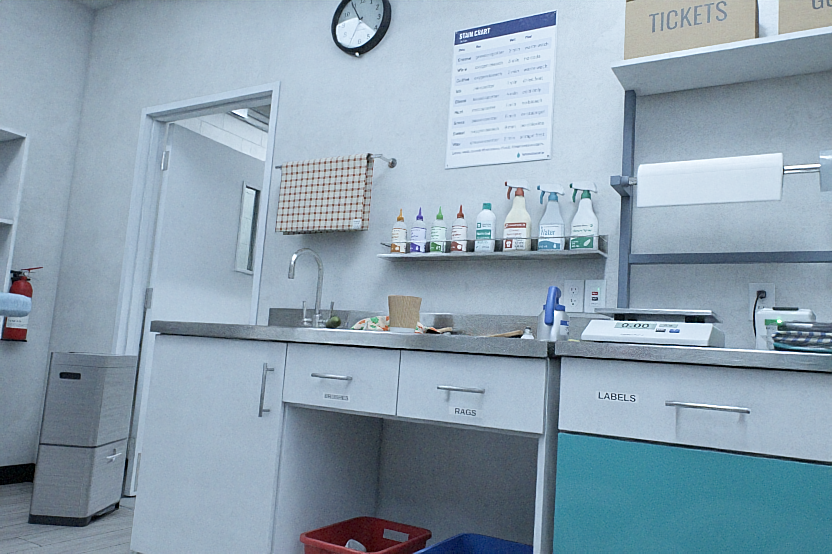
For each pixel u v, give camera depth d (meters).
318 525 2.209
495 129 2.497
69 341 3.664
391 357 1.886
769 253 1.910
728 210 2.050
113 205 3.635
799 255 1.871
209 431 2.204
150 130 3.617
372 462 2.484
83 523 2.877
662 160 2.173
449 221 2.547
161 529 2.253
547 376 1.669
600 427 1.566
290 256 2.932
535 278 2.338
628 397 1.543
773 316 1.698
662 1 1.989
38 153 3.708
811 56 1.875
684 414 1.478
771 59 1.909
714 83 2.090
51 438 2.909
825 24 1.760
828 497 1.323
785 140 1.997
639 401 1.530
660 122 2.194
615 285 2.193
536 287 2.332
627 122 2.171
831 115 1.945
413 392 1.834
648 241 2.159
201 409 2.237
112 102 3.776
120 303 3.473
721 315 2.019
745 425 1.414
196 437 2.231
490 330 2.380
